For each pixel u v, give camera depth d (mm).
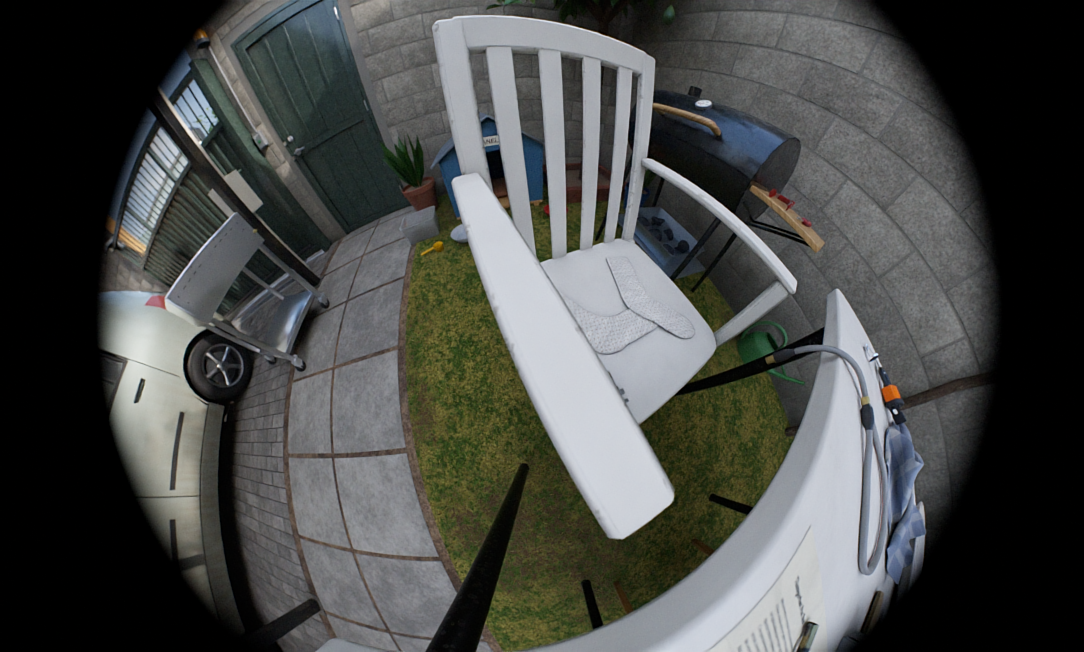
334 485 375
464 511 457
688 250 877
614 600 243
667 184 1120
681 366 330
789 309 568
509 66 137
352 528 290
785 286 182
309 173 658
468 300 922
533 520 461
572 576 326
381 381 681
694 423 637
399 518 387
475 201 189
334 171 810
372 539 294
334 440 490
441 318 865
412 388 686
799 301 505
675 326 366
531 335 114
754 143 227
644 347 351
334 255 1157
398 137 881
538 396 99
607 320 359
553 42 120
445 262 1058
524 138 906
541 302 126
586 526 448
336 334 773
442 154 805
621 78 188
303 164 569
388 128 811
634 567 329
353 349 741
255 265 680
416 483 487
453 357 772
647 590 252
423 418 628
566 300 390
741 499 408
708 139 332
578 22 480
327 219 1064
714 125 272
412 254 1105
